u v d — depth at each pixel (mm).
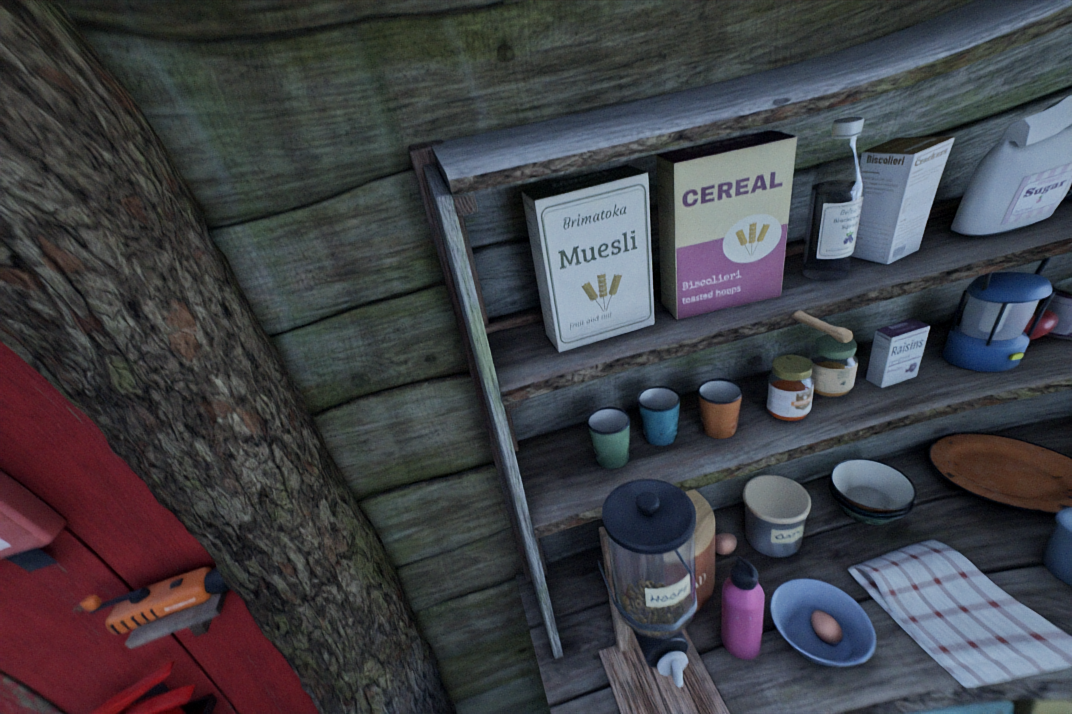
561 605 1155
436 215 744
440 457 1064
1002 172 828
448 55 740
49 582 962
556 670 1046
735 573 929
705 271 775
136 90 690
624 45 787
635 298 775
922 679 972
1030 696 984
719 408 926
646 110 717
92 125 545
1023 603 1067
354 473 1031
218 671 1161
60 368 622
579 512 884
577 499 901
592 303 757
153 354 621
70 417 835
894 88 648
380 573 978
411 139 777
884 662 992
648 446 982
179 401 651
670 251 768
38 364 641
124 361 616
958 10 840
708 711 946
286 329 868
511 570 1279
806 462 1303
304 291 842
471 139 733
